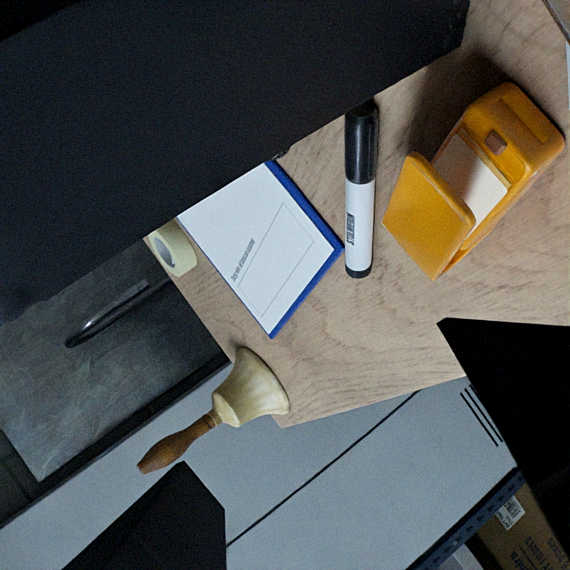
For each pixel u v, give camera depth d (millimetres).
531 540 2063
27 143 218
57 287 270
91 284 2178
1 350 2063
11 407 2033
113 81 226
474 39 346
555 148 332
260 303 722
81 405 2089
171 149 265
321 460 1723
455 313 488
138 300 2142
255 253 668
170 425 1653
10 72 197
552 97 329
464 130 344
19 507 1978
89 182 247
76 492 1563
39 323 2111
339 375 686
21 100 206
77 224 256
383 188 476
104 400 2110
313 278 611
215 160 285
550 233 379
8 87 200
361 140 437
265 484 1676
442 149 364
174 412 1662
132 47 222
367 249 511
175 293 2239
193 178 283
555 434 56
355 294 580
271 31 259
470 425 1842
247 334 812
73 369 2107
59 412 2067
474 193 363
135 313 2193
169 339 2202
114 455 1604
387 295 544
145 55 228
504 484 1880
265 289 695
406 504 1751
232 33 247
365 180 461
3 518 1957
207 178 289
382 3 290
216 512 114
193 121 263
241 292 744
